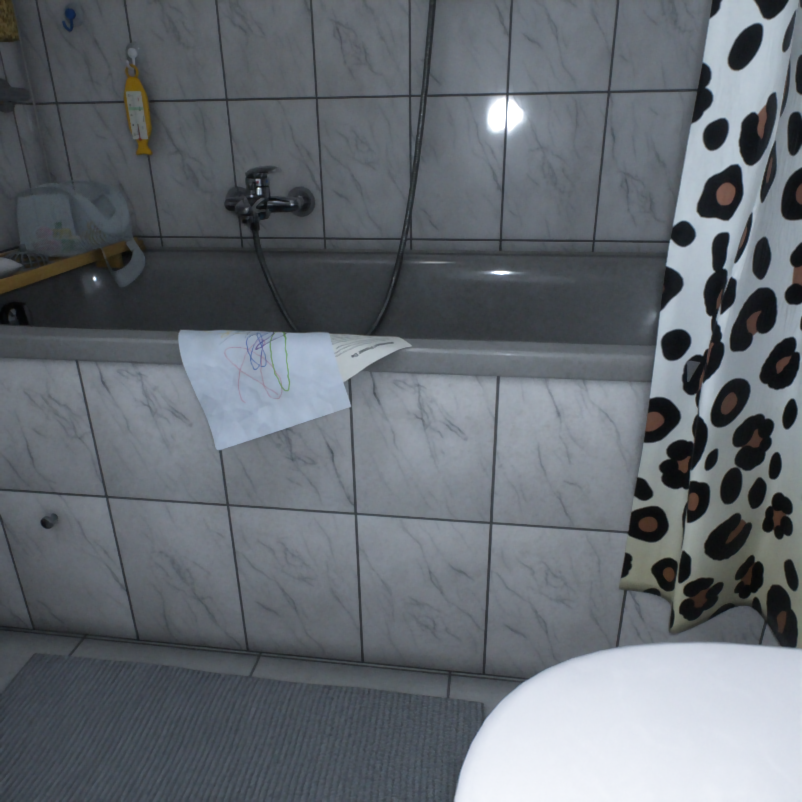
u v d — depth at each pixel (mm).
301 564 1052
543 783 412
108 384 971
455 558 1005
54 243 1373
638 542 948
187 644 1161
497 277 1453
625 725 450
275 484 999
